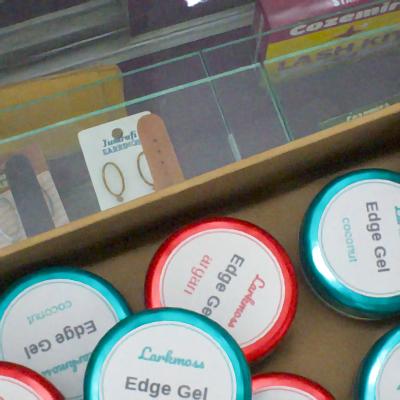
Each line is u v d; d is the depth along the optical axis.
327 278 0.331
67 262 0.353
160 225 0.353
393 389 0.320
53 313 0.324
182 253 0.331
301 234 0.339
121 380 0.297
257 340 0.324
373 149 0.367
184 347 0.300
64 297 0.326
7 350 0.321
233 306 0.327
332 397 0.320
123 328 0.302
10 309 0.324
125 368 0.298
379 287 0.329
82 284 0.327
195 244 0.332
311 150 0.337
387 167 0.365
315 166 0.359
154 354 0.300
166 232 0.357
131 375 0.298
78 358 0.321
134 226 0.342
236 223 0.335
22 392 0.295
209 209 0.358
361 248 0.333
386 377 0.321
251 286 0.329
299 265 0.350
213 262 0.331
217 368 0.299
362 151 0.364
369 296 0.329
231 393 0.297
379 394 0.319
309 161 0.349
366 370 0.323
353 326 0.349
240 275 0.330
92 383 0.297
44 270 0.330
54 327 0.323
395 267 0.331
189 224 0.336
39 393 0.296
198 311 0.326
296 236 0.357
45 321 0.324
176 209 0.342
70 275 0.329
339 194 0.338
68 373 0.319
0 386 0.296
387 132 0.353
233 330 0.324
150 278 0.330
